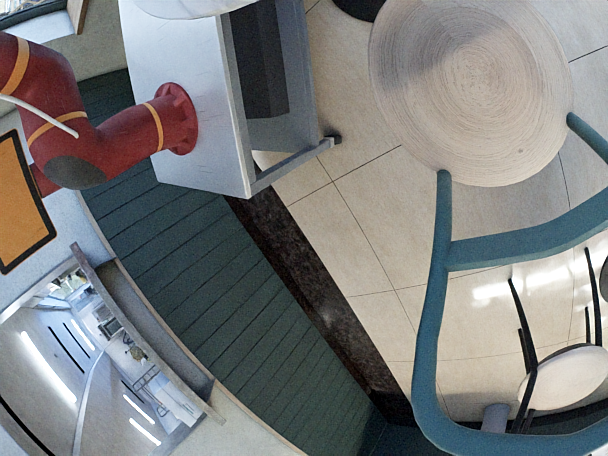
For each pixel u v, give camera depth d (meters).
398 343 1.349
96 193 1.017
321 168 1.083
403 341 1.315
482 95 0.282
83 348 6.552
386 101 0.393
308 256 1.427
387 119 0.414
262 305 1.427
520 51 0.192
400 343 1.339
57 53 0.258
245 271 1.423
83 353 6.063
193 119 0.554
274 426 1.220
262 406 1.224
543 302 0.661
